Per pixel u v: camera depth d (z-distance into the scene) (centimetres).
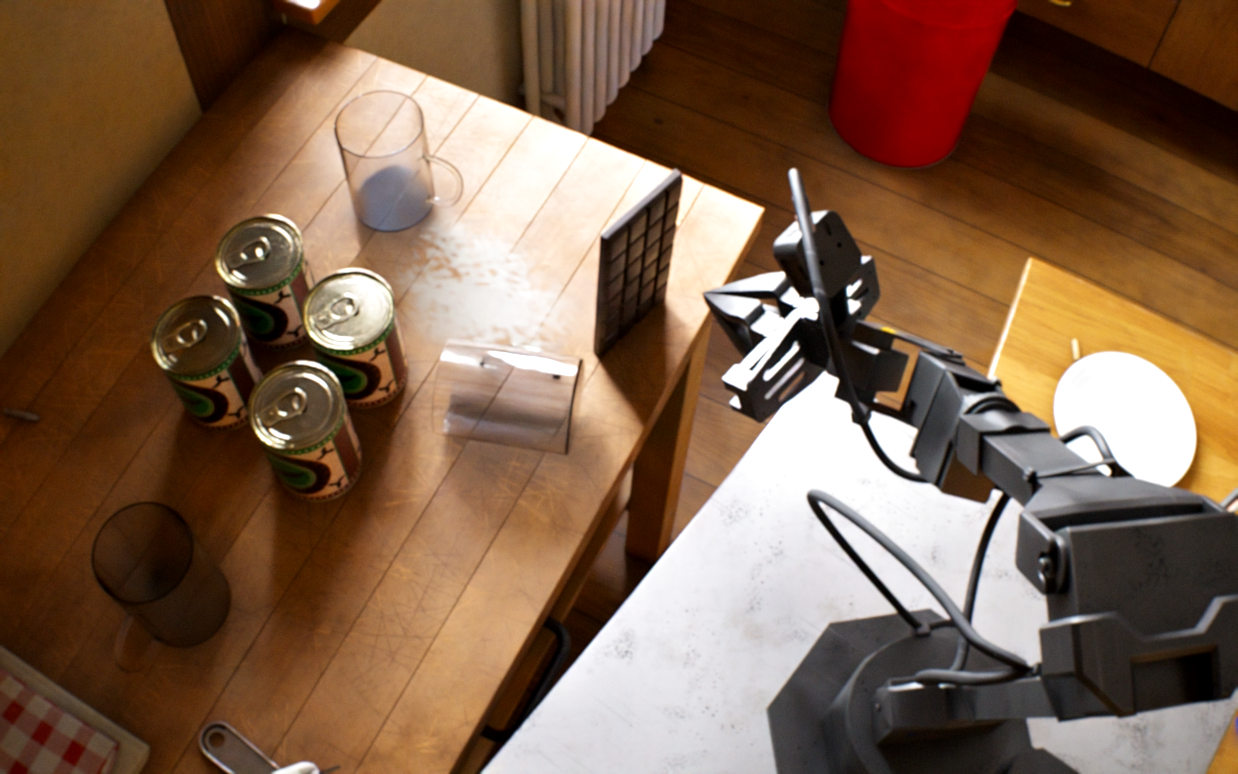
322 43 122.6
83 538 94.0
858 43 201.3
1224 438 140.6
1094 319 149.6
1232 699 87.2
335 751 85.7
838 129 222.2
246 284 94.9
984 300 204.7
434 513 95.7
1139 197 217.7
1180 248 211.6
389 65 120.8
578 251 108.9
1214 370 145.8
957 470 68.7
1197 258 210.5
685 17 239.4
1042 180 219.1
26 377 101.7
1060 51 237.8
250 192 112.3
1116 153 223.4
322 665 89.1
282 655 89.5
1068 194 217.5
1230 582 46.5
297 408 89.3
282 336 101.2
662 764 85.8
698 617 91.7
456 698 88.0
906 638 82.4
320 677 88.7
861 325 78.6
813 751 85.4
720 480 187.0
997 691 61.5
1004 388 144.2
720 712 87.9
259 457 98.1
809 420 100.5
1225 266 209.8
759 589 92.9
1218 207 217.2
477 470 97.7
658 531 167.3
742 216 111.1
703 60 233.1
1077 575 46.6
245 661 89.1
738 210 111.4
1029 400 143.4
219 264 96.0
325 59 121.3
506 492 96.7
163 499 96.0
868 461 98.6
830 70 232.4
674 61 232.8
